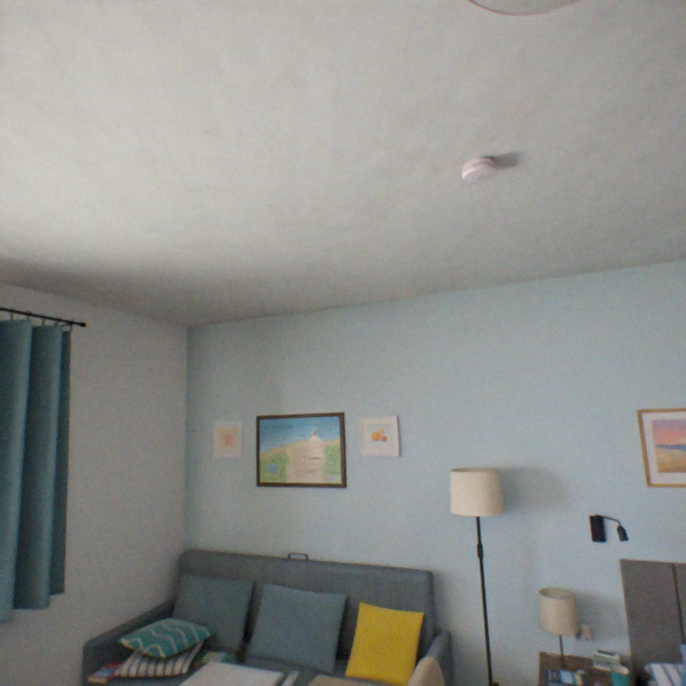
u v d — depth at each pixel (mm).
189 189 1703
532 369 2941
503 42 1083
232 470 3686
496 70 1170
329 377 3471
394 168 1610
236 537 3592
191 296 3104
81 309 3123
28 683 2598
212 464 3765
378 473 3232
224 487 3693
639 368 2720
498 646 2808
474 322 3117
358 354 3406
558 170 1662
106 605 3084
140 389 3515
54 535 2683
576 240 2344
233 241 2200
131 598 3266
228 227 2042
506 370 2999
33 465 2557
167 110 1274
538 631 2738
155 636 2826
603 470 2721
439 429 3112
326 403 3452
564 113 1348
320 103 1268
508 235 2247
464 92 1245
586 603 2666
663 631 2472
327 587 3065
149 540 3457
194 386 3939
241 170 1588
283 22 1008
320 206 1874
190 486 3819
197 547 3715
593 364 2814
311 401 3501
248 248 2294
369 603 2940
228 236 2139
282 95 1232
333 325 3515
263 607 3096
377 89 1222
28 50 1058
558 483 2801
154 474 3560
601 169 1666
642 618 2514
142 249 2258
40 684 2656
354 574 3010
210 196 1760
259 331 3762
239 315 3691
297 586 3139
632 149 1546
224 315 3673
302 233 2135
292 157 1521
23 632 2600
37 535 2493
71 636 2848
